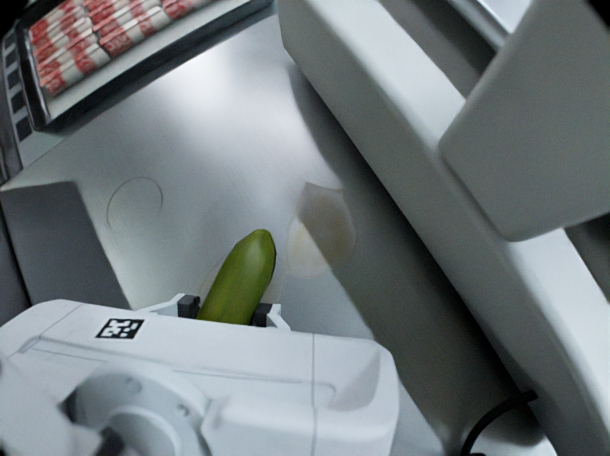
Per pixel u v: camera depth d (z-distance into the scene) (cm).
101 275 24.1
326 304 23.1
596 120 6.9
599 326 13.0
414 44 16.0
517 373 18.6
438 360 22.0
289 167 25.1
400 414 21.5
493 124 10.3
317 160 25.1
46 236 25.0
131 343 14.3
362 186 24.6
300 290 23.3
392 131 17.0
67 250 24.6
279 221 24.4
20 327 14.1
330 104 23.0
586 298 13.3
